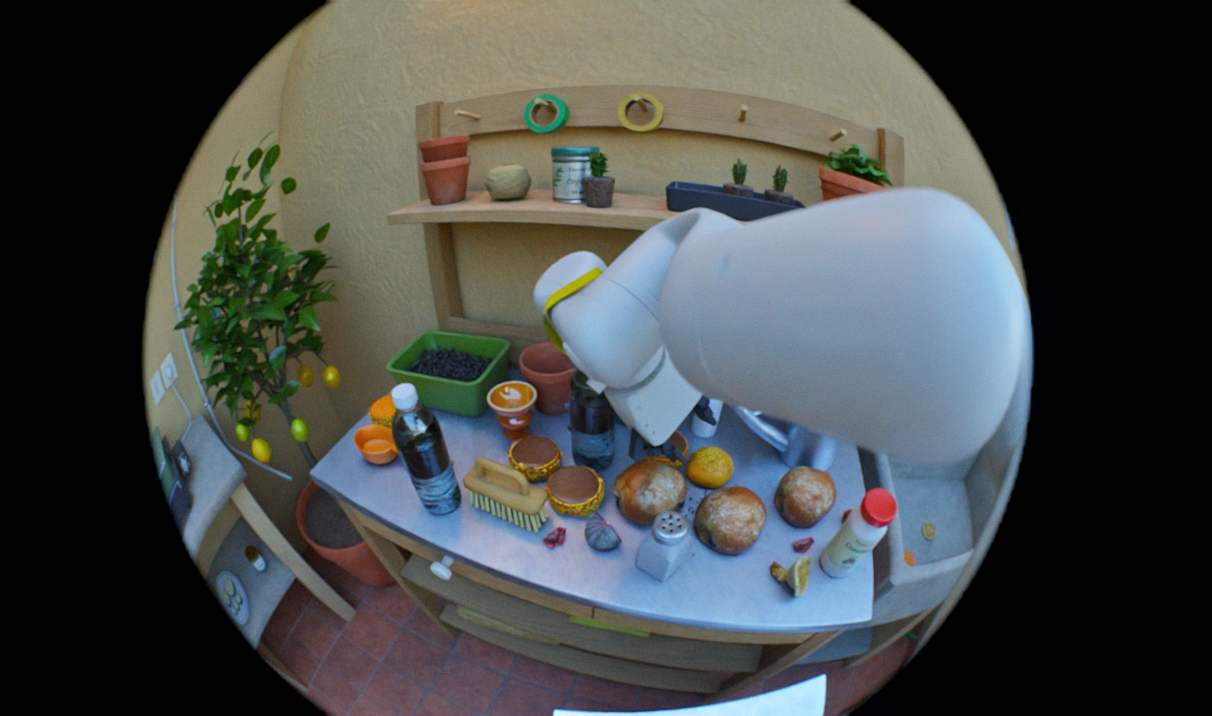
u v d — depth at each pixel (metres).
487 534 0.503
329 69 0.648
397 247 0.885
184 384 0.644
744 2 0.390
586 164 0.537
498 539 0.497
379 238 0.889
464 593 0.733
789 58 0.434
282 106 0.741
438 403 0.713
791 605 0.380
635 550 0.484
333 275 1.014
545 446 0.613
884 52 0.307
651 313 0.296
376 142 0.748
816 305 0.093
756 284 0.119
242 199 0.533
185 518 0.369
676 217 0.289
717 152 0.580
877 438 0.085
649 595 0.424
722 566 0.451
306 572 0.813
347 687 0.684
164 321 0.509
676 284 0.169
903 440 0.074
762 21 0.405
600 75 0.562
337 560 0.919
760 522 0.461
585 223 0.518
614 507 0.548
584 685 0.890
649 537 0.427
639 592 0.429
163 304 0.489
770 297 0.111
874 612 0.409
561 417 0.718
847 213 0.089
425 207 0.618
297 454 1.209
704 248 0.162
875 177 0.391
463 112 0.585
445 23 0.547
